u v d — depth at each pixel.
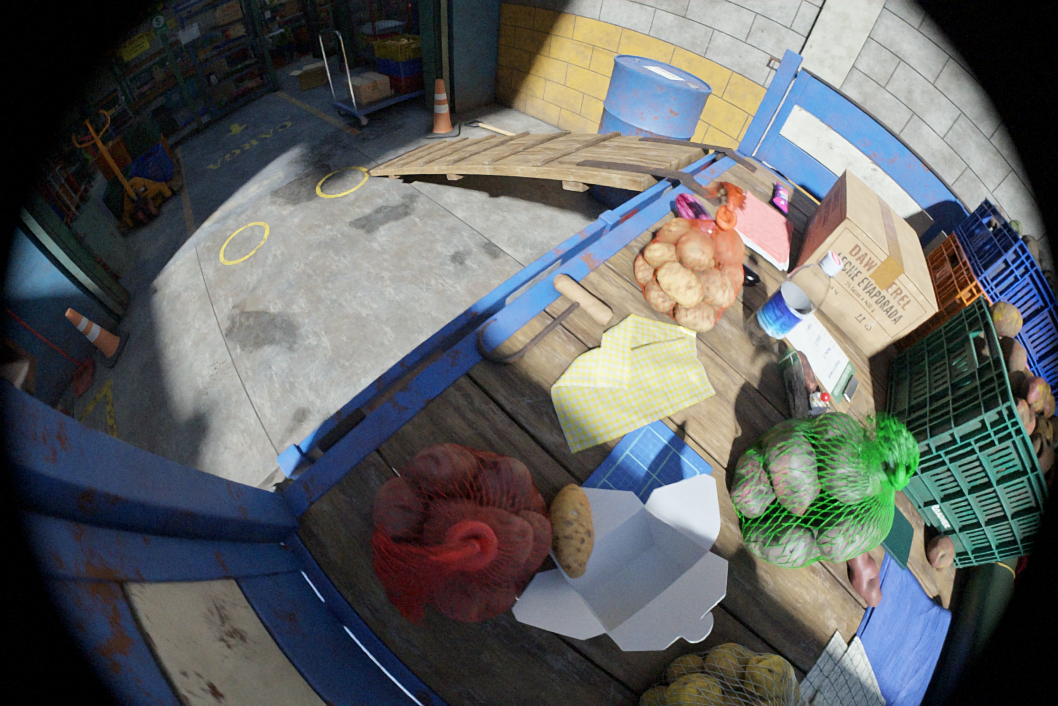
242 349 1.347
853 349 0.581
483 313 0.571
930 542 0.363
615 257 0.602
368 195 1.898
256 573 0.233
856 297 0.530
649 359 0.497
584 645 0.325
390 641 0.305
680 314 0.512
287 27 3.594
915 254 0.472
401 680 0.284
